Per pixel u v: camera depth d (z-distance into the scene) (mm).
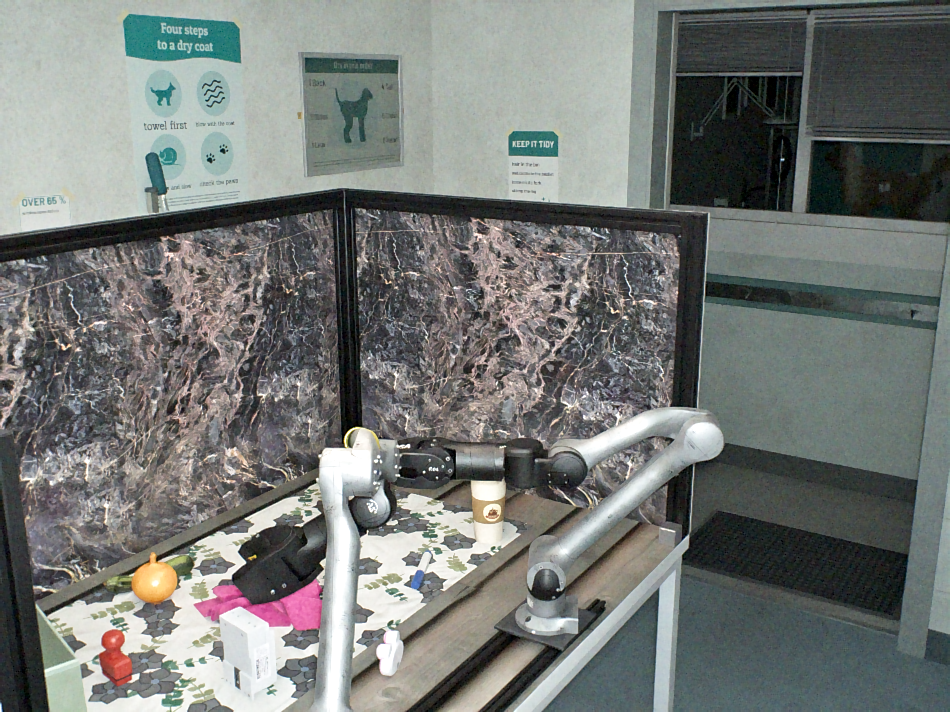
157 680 1626
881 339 4421
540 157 3658
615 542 2109
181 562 1951
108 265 1906
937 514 3162
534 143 3658
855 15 4186
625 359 2136
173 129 2857
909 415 4428
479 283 2293
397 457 1591
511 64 3639
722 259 4738
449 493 2361
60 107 2553
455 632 1767
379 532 2156
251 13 3038
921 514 3189
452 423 2427
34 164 2516
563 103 3561
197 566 2007
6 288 1736
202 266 2105
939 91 4048
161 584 1826
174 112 2851
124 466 2006
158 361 2041
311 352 2437
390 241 2403
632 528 2174
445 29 3759
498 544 2099
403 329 2442
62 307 1835
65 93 2559
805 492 4619
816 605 3628
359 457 1354
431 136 3890
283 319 2337
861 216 4395
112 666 1601
